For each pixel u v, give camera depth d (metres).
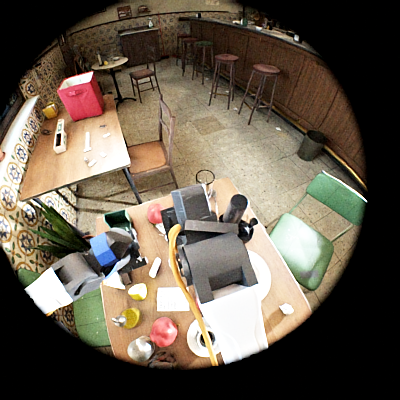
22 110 1.217
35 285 0.245
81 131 1.214
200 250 0.185
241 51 2.671
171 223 0.368
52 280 0.262
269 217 1.488
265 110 2.621
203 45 2.814
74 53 3.582
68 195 1.579
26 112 1.172
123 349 0.448
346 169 1.727
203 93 3.074
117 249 0.347
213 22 2.929
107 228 0.724
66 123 1.313
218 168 1.890
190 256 0.180
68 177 0.928
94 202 1.694
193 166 1.930
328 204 0.800
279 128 2.272
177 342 0.463
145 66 4.357
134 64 4.409
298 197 1.594
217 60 2.204
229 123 2.422
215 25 2.961
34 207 1.017
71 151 1.074
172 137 1.126
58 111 1.454
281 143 2.103
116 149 1.053
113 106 1.423
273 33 2.076
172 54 4.875
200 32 3.542
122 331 0.486
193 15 4.177
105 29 3.745
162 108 1.274
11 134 0.983
